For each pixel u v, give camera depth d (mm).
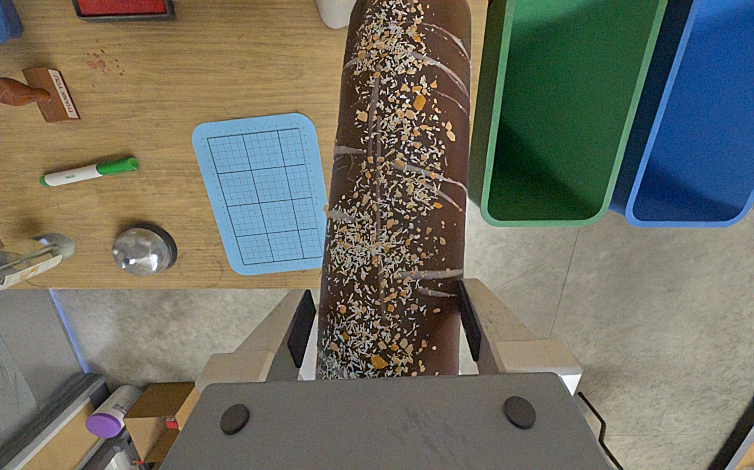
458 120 135
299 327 115
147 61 370
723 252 1506
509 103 1047
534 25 800
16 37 349
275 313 117
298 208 438
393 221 118
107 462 1639
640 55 567
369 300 115
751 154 661
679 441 2011
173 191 428
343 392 69
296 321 115
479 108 700
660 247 1487
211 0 350
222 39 364
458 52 140
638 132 651
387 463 55
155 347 1623
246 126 396
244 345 102
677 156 812
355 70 142
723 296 1601
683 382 1818
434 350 115
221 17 356
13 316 1318
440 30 136
